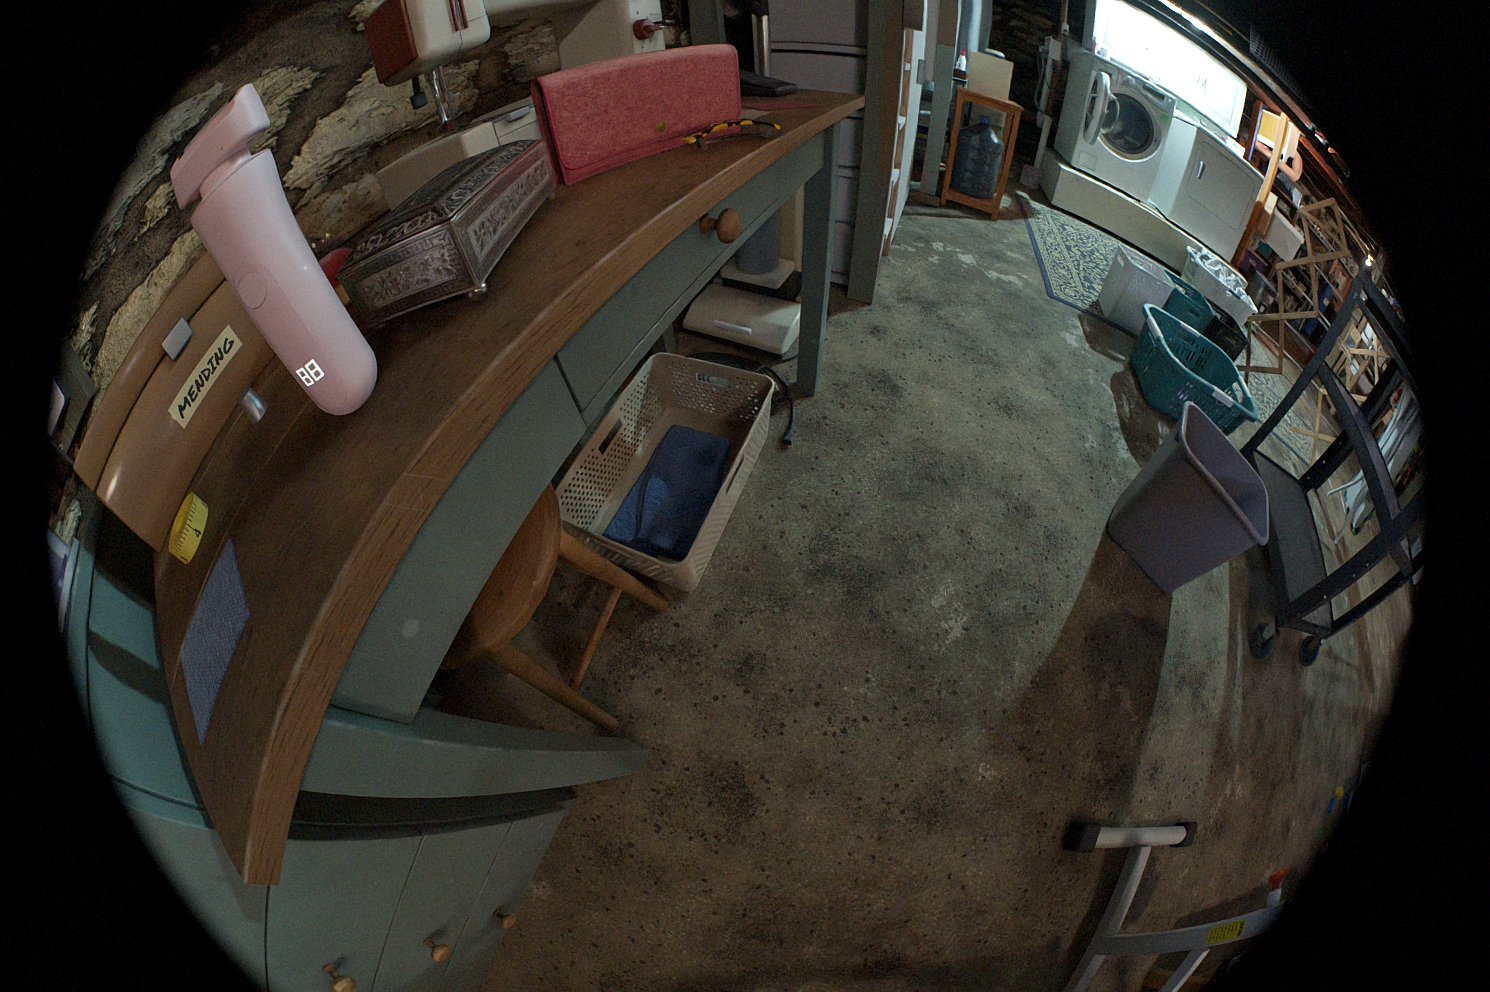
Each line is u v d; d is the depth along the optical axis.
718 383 1.186
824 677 0.771
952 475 0.990
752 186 0.416
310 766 0.108
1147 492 0.694
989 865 0.519
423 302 0.172
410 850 0.231
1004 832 0.552
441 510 0.203
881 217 1.087
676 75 0.252
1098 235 1.924
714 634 0.830
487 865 0.358
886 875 0.547
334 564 0.109
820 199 0.691
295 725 0.084
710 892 0.554
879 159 0.936
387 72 0.162
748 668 0.790
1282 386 1.201
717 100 0.294
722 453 1.036
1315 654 0.380
